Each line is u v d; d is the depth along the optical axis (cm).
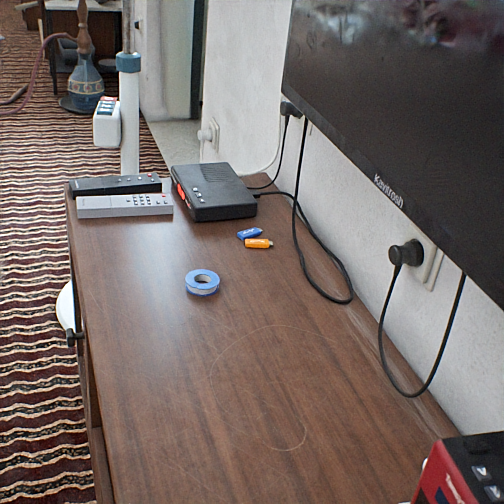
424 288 86.6
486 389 76.0
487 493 50.1
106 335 85.8
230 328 89.7
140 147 261.7
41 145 253.8
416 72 65.1
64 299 169.0
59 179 231.0
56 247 193.6
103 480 97.2
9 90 301.7
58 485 123.9
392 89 69.7
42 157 244.8
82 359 137.3
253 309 93.9
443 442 54.2
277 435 74.1
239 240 110.0
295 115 116.9
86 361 100.1
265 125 139.7
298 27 91.9
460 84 58.6
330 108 84.6
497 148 54.8
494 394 74.7
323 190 114.4
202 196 114.8
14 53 350.3
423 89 64.2
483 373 76.3
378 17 71.0
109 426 72.8
